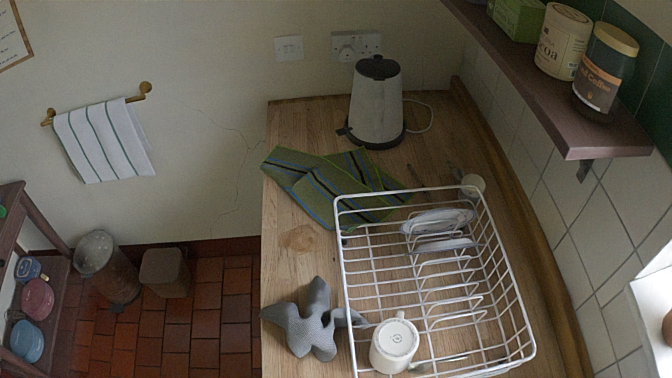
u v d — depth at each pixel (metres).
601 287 0.551
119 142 1.145
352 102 0.990
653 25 0.331
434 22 1.028
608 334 0.516
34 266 1.522
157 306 1.706
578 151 0.386
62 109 1.080
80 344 1.535
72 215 1.533
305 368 0.666
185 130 1.259
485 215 0.880
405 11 0.996
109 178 1.264
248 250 1.875
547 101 0.441
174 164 1.376
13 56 0.837
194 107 1.189
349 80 1.179
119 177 1.265
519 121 0.836
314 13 0.984
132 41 0.954
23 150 1.174
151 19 0.913
